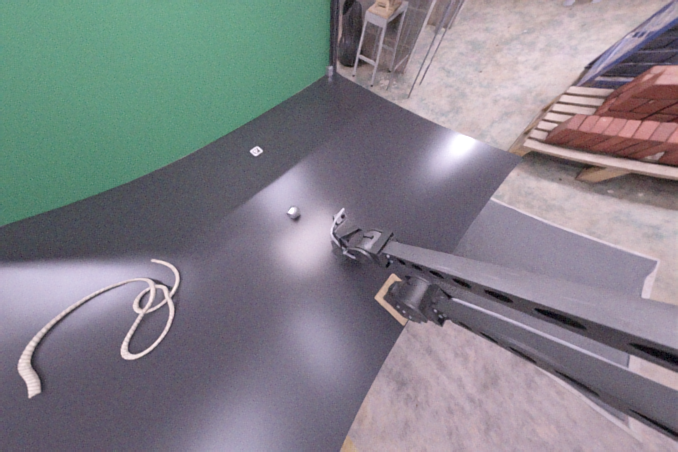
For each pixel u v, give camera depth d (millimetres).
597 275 1261
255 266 560
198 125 732
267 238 602
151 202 666
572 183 1572
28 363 478
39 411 448
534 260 1294
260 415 418
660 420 166
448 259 203
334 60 998
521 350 214
